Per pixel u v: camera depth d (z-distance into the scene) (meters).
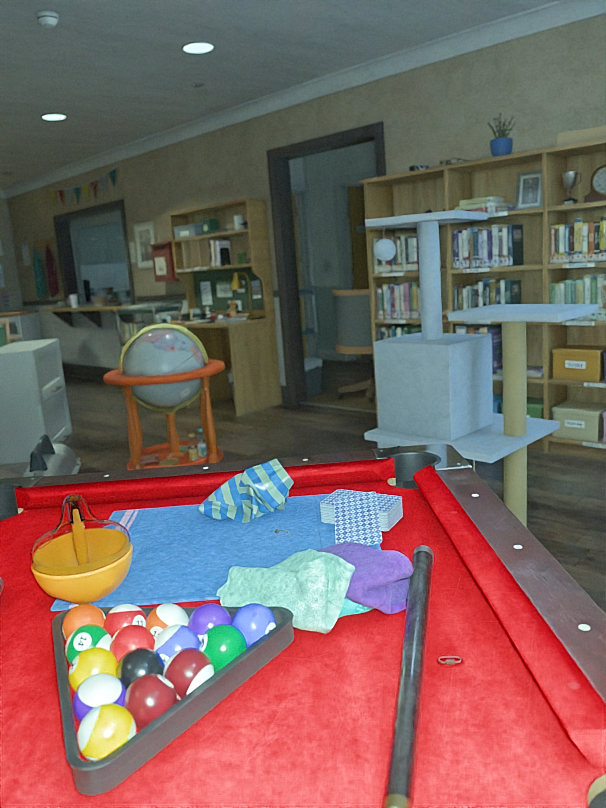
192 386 3.422
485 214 2.165
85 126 5.431
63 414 4.960
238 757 0.559
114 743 0.543
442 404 2.086
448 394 2.061
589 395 3.772
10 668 0.715
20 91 4.266
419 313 4.170
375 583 0.757
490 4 3.382
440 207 4.194
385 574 0.766
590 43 3.401
